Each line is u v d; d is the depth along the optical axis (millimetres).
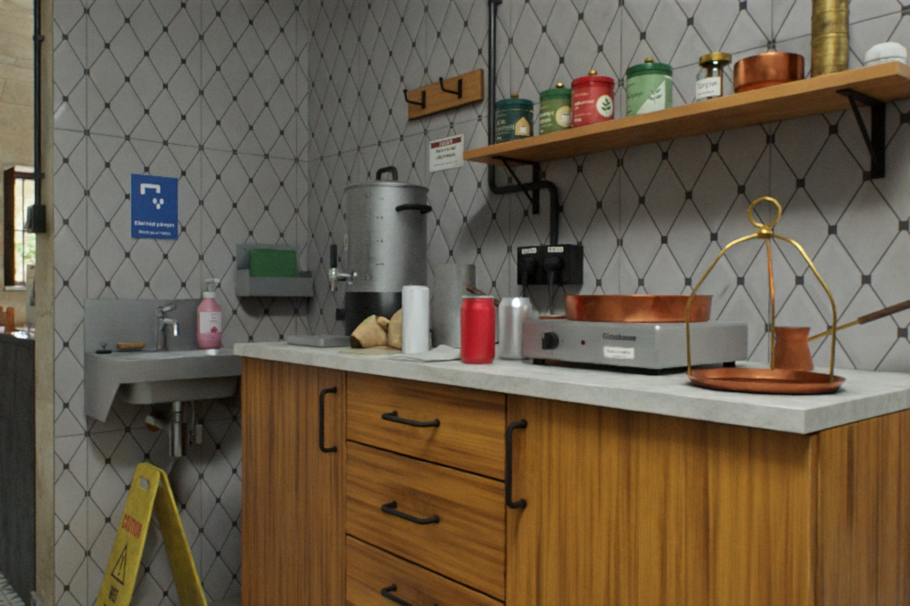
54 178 2241
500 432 1275
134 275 2392
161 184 2438
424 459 1450
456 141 2157
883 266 1320
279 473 1853
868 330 1338
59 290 2253
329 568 1683
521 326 1499
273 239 2699
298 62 2754
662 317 1284
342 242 2611
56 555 2257
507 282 2011
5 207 6326
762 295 1484
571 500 1160
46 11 2297
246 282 2543
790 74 1328
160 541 2455
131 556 2177
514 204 1990
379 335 1770
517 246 1983
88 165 2301
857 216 1351
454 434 1363
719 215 1552
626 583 1084
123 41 2362
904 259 1295
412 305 1616
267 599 1903
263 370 1913
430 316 2254
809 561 890
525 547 1233
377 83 2451
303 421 1765
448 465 1378
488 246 2065
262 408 1918
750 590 944
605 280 1770
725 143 1541
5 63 5605
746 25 1506
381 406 1532
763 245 1482
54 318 2247
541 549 1207
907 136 1290
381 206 1952
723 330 1325
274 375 1870
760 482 933
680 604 1018
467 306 1412
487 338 1409
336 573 1661
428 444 1419
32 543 2458
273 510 1877
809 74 1413
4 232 6357
